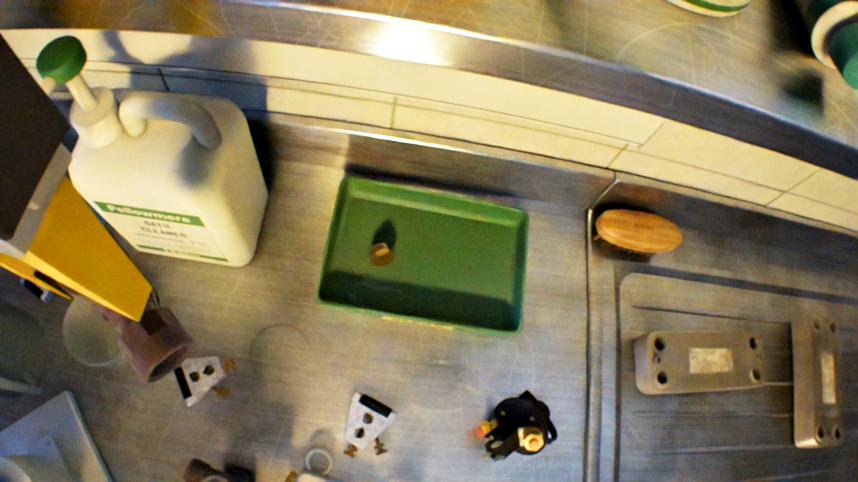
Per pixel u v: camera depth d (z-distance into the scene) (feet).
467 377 1.682
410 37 0.437
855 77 0.468
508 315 1.771
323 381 1.595
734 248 2.095
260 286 1.673
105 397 1.430
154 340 0.680
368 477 1.504
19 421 1.288
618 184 1.794
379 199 1.853
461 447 1.590
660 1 0.502
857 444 1.859
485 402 1.660
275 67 1.270
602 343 1.813
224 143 1.219
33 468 1.110
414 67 1.242
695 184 1.817
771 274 2.085
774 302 2.055
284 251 1.734
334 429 1.543
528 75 0.471
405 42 0.444
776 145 0.511
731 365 1.780
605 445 1.669
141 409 1.444
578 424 1.681
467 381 1.677
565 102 1.311
